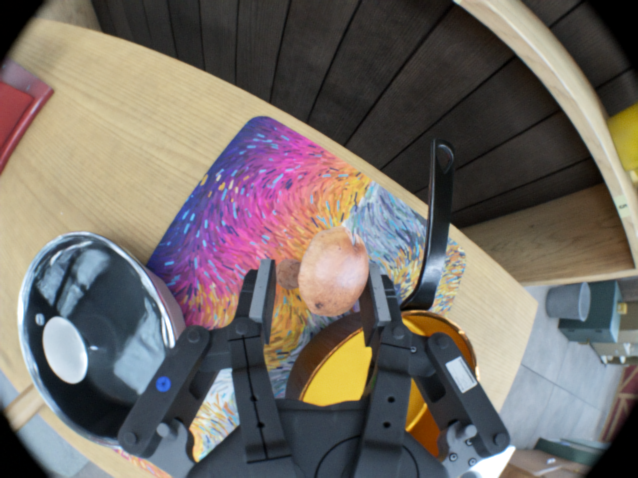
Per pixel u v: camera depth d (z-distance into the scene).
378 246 0.315
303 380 0.211
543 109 0.299
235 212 0.282
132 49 0.281
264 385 0.075
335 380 0.274
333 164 0.319
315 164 0.314
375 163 0.719
